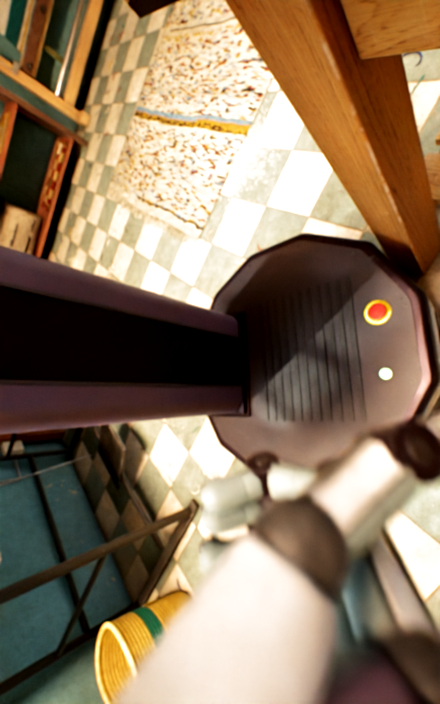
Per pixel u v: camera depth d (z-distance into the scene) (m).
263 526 0.065
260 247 1.089
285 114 1.076
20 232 2.314
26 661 1.056
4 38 2.006
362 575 0.069
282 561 0.057
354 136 0.341
